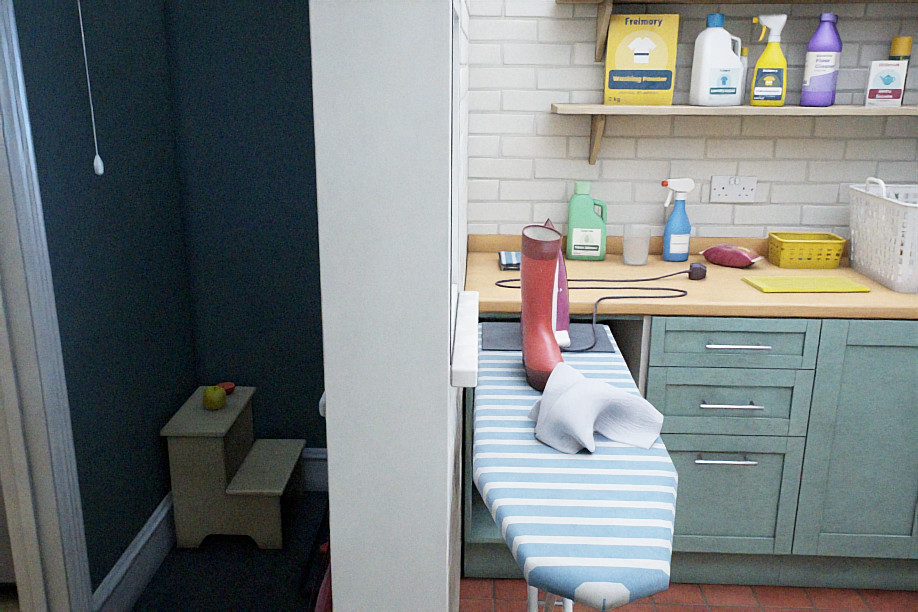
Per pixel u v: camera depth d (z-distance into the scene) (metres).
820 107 2.454
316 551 2.683
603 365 1.784
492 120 2.697
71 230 2.050
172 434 2.579
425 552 1.065
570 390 1.403
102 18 2.206
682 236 2.659
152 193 2.547
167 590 2.492
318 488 3.063
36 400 1.925
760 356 2.266
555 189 2.752
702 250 2.780
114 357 2.300
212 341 2.932
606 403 1.409
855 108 2.441
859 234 2.548
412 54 0.895
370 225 0.948
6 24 1.740
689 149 2.706
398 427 1.018
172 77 2.684
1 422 1.943
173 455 2.617
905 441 2.332
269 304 2.889
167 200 2.669
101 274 2.214
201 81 2.685
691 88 2.530
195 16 2.630
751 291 2.340
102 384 2.230
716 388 2.303
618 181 2.743
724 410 2.321
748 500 2.396
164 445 2.677
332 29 0.890
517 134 2.709
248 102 2.699
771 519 2.411
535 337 1.686
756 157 2.709
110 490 2.292
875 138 2.685
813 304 2.225
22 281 1.846
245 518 2.673
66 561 2.049
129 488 2.416
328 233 0.952
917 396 2.294
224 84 2.685
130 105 2.383
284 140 2.730
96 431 2.201
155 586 2.511
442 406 1.009
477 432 1.458
